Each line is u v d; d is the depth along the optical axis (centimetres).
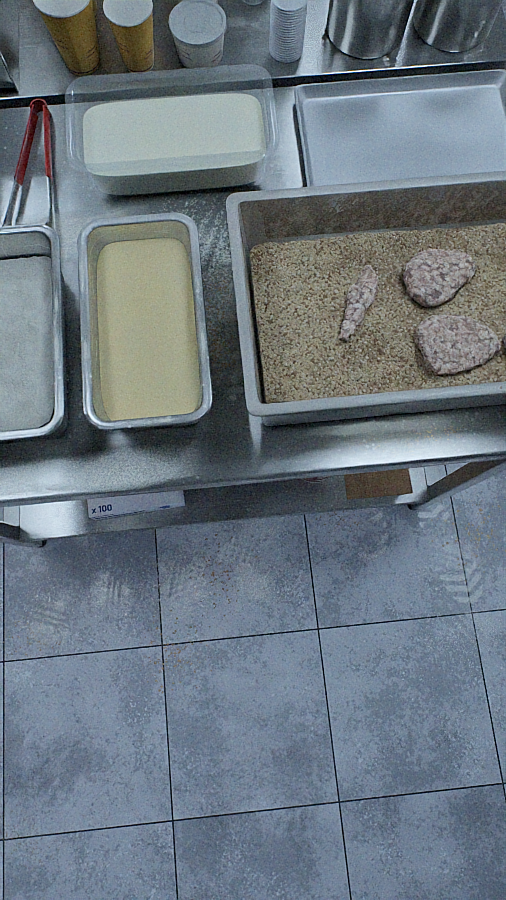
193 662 164.6
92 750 159.1
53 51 103.8
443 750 159.6
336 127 100.1
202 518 152.3
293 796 156.7
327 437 87.2
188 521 152.1
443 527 174.0
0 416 82.0
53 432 82.1
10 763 158.3
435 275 83.1
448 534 173.5
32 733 160.1
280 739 160.0
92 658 164.7
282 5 93.7
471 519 174.6
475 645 166.1
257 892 151.4
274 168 98.2
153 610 167.9
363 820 155.4
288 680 163.6
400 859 153.3
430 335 81.0
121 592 169.1
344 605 168.5
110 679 163.5
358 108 101.1
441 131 100.0
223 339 90.8
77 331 91.0
